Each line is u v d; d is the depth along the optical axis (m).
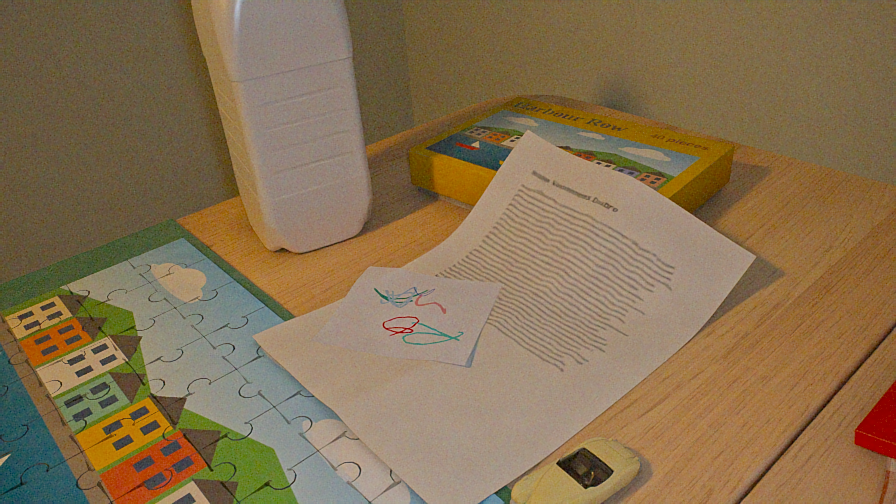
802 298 0.497
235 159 0.597
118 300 0.543
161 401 0.443
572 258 0.522
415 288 0.538
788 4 0.760
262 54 0.501
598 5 0.944
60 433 0.424
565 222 0.541
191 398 0.443
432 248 0.588
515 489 0.355
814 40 0.755
